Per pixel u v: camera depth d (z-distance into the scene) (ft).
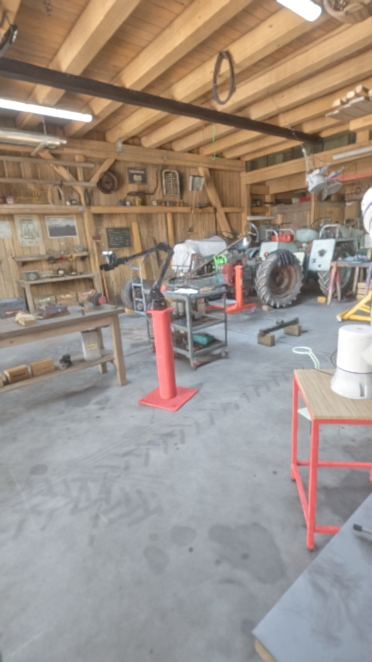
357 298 21.244
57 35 11.975
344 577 1.618
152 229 26.277
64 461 7.184
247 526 5.260
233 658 3.625
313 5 9.877
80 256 22.519
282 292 20.390
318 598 1.533
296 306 20.691
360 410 4.193
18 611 4.250
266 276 19.051
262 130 20.493
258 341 14.029
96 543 5.146
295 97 17.396
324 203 31.137
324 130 24.259
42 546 5.159
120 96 14.756
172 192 26.585
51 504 5.997
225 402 9.265
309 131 22.916
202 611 4.103
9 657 3.774
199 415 8.677
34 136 16.979
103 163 22.700
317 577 1.627
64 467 6.987
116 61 13.940
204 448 7.295
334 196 32.410
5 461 7.326
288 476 6.279
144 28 11.923
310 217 30.749
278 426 7.932
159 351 9.220
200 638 3.827
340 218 33.465
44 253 21.486
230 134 24.785
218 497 5.889
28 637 3.956
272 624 1.444
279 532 5.115
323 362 11.597
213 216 30.036
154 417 8.733
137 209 24.648
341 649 1.341
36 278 19.723
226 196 30.617
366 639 1.368
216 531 5.209
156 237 26.627
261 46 12.230
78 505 5.930
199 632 3.886
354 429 7.604
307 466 6.511
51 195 21.132
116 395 10.167
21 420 9.059
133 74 14.060
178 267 24.575
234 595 4.261
